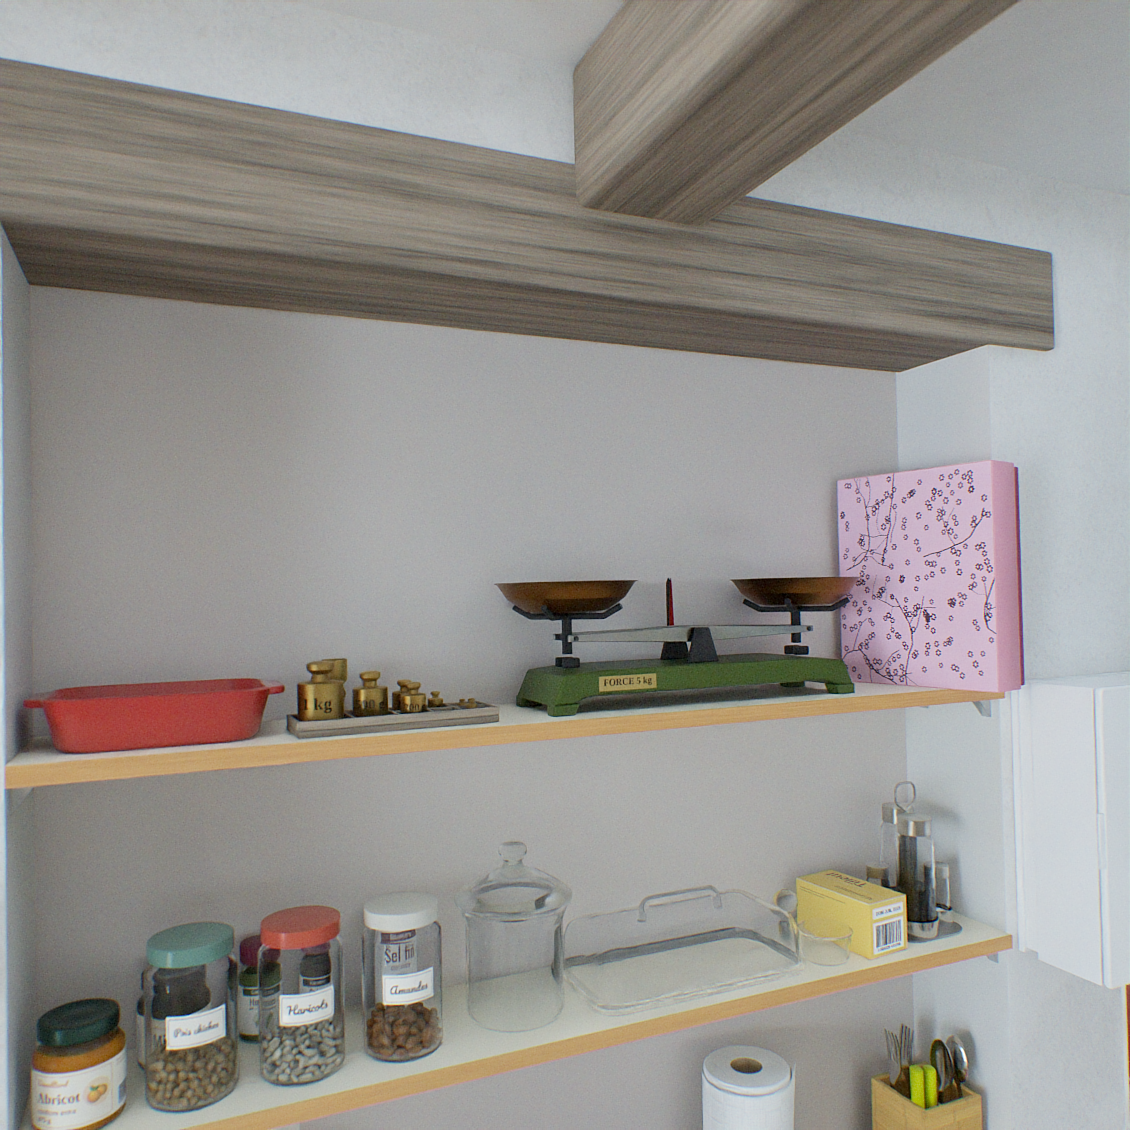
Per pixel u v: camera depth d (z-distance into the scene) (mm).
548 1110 1182
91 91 830
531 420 1200
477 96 992
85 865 979
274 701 1061
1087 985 1331
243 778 1045
